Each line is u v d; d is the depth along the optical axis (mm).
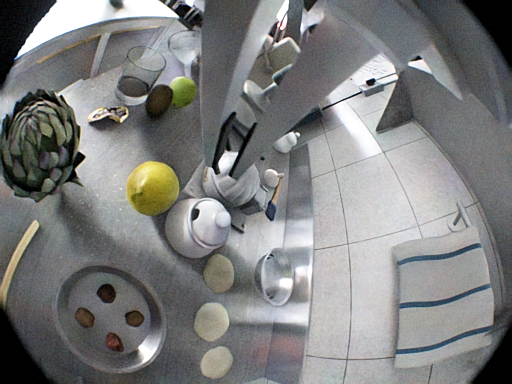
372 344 196
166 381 114
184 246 203
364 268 321
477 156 136
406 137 415
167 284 203
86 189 141
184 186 284
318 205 531
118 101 194
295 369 231
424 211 279
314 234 476
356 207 431
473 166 160
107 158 174
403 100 385
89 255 124
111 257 150
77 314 71
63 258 91
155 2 243
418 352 92
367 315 248
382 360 155
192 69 381
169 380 119
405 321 143
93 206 146
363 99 704
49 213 86
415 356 90
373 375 141
